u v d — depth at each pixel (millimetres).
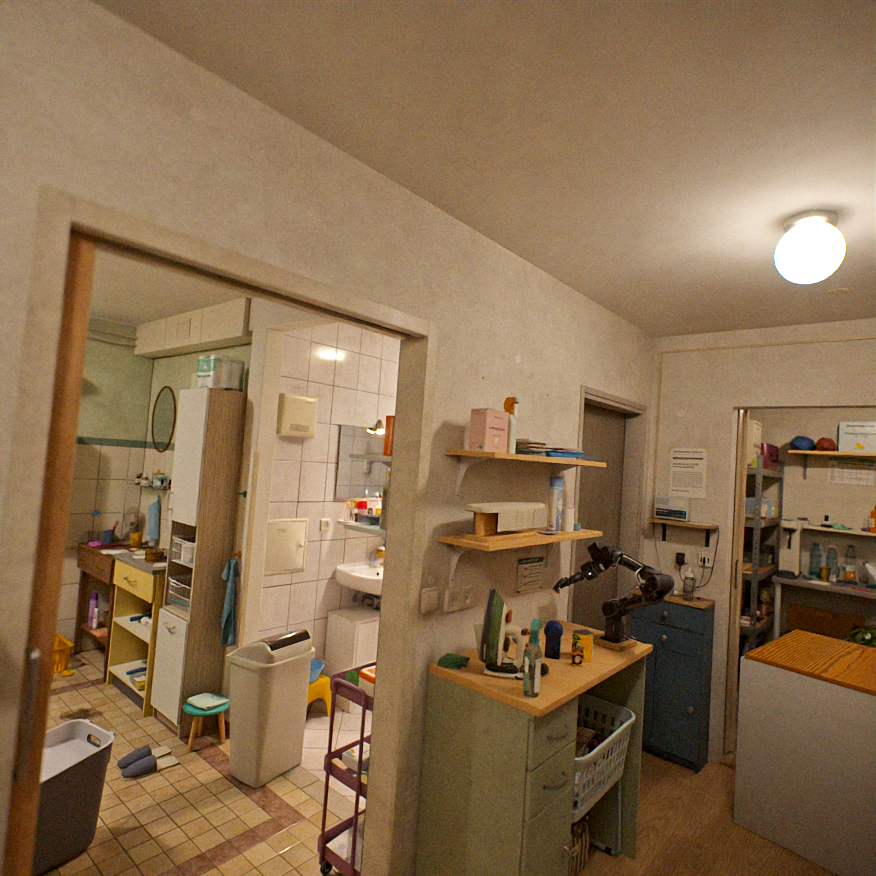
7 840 1079
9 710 1035
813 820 2360
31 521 1055
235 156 1363
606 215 1900
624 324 3172
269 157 1434
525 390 2390
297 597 3456
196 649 3037
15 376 1041
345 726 3237
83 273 1157
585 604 3169
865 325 2838
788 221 1824
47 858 1983
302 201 1513
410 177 1737
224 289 3137
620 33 1109
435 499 1958
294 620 3443
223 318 3407
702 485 3276
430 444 1913
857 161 1484
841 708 2321
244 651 2658
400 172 1711
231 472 3170
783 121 1342
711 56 1152
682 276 2425
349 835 2164
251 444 3142
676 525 3357
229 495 3163
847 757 2292
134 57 1185
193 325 3665
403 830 1870
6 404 1032
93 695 3400
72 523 4004
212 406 3076
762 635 4318
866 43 1090
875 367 2797
